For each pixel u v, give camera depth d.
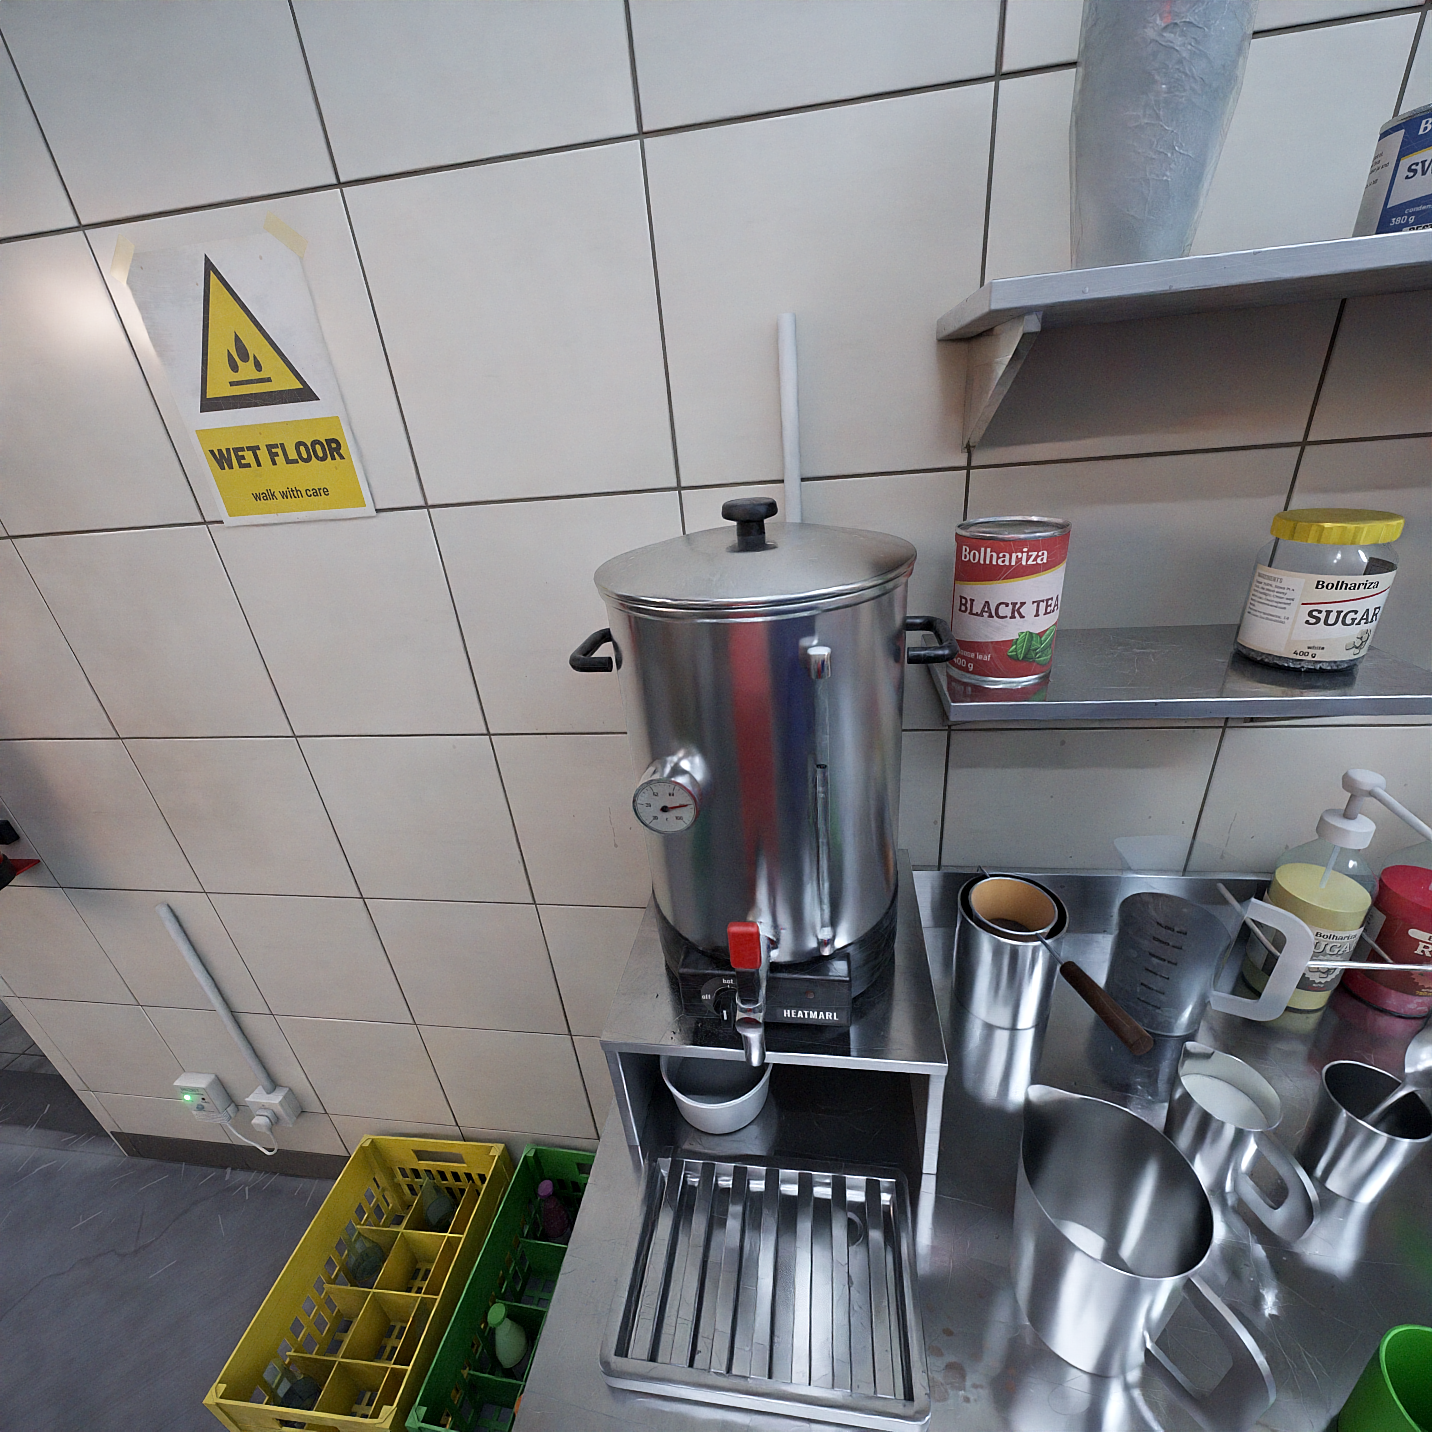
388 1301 1.197
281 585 0.825
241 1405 0.961
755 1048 0.473
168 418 0.749
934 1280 0.541
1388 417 0.589
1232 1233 0.554
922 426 0.645
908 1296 0.514
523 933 1.043
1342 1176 0.563
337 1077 1.300
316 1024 1.231
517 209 0.612
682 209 0.595
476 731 0.882
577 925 1.018
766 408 0.657
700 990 0.561
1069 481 0.648
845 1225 0.562
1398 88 0.499
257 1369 1.057
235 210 0.645
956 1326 0.514
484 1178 1.392
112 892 1.142
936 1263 0.552
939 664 0.645
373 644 0.844
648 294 0.628
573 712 0.847
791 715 0.447
